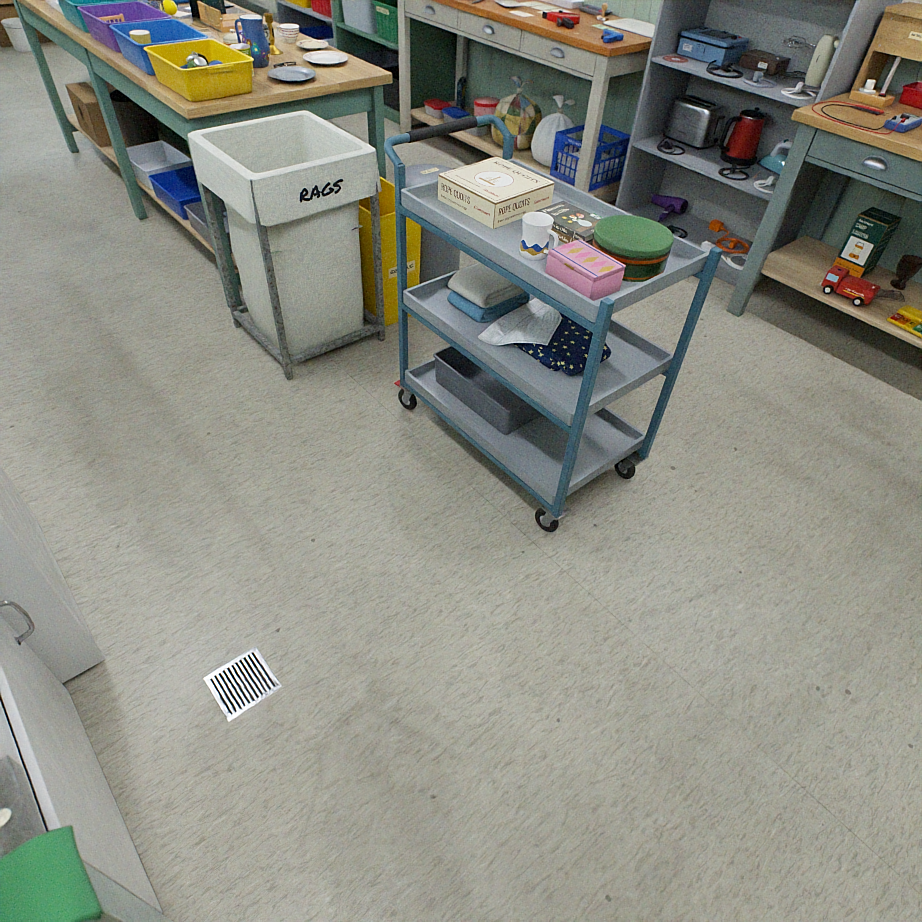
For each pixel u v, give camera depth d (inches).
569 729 64.71
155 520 80.64
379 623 72.04
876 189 115.70
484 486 87.54
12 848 24.87
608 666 69.76
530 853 56.78
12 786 26.41
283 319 97.36
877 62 104.51
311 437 92.60
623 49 120.65
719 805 60.37
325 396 99.16
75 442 89.52
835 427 100.05
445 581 76.41
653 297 124.94
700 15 123.58
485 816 58.70
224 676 66.79
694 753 63.65
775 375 108.90
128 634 69.58
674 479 90.30
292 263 91.52
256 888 53.94
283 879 54.49
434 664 68.91
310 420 95.13
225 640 69.65
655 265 62.78
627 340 79.24
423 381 92.31
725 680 69.29
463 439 93.90
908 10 95.54
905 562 81.92
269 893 53.74
